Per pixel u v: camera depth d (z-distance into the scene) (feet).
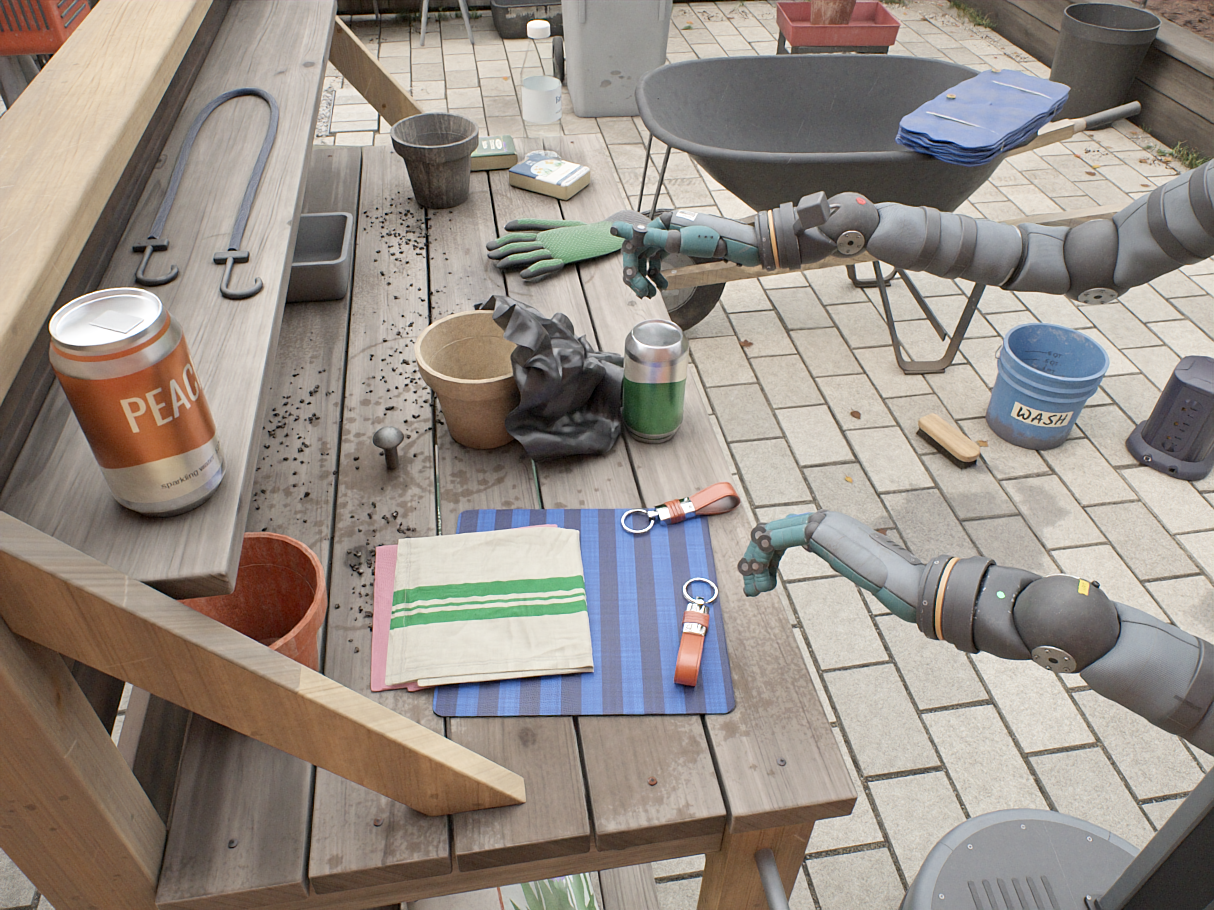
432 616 2.597
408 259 4.161
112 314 1.583
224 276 2.408
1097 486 7.497
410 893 2.394
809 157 6.809
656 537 2.874
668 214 3.017
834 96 8.603
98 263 2.438
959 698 5.964
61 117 2.228
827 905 4.981
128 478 1.673
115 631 1.604
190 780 2.254
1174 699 1.820
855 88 8.590
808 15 13.318
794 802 2.229
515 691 2.446
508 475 3.090
